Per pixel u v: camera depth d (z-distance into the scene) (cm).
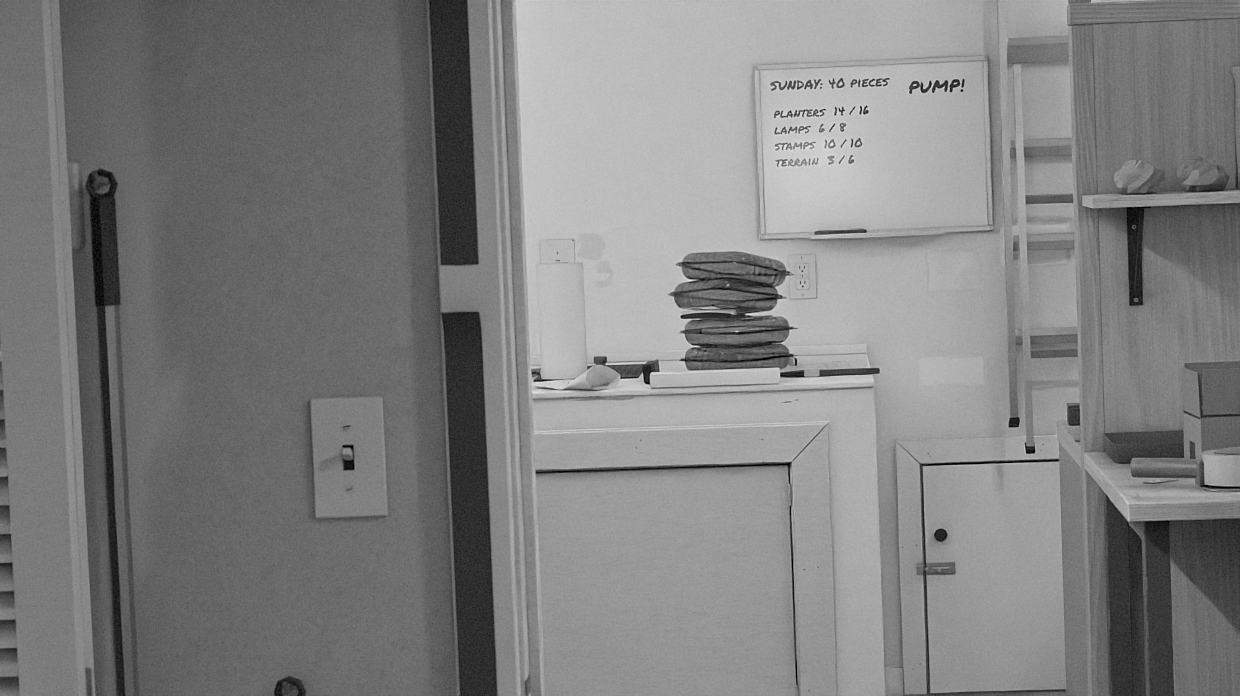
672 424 706.9
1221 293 541.3
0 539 275.9
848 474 705.1
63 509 273.8
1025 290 771.1
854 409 704.0
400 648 291.0
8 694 275.7
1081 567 558.7
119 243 290.0
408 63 287.0
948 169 782.3
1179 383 542.9
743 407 705.6
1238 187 537.5
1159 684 477.8
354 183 288.1
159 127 288.9
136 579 292.2
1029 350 771.3
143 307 290.2
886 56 782.2
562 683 712.9
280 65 287.8
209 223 289.3
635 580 710.1
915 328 786.7
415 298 288.5
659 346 791.0
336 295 289.0
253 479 290.7
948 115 781.3
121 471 288.4
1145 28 538.9
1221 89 538.8
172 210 289.4
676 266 789.3
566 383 713.6
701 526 708.2
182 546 291.6
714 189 787.4
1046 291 783.9
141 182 289.4
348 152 288.0
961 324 785.8
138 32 288.4
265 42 287.7
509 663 288.9
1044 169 781.7
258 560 291.3
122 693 289.7
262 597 291.5
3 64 271.2
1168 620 477.1
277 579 291.3
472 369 287.0
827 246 786.6
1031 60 777.3
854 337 787.8
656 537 709.1
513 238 291.4
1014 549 787.4
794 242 787.1
